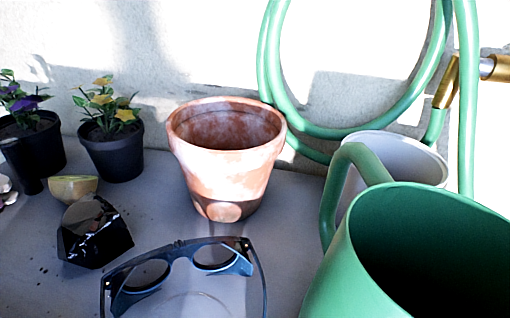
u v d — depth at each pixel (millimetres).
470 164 331
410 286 247
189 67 433
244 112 409
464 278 202
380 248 238
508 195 445
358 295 138
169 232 361
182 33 406
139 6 396
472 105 308
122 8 403
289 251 348
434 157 348
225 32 393
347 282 145
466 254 195
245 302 293
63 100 517
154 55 433
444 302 224
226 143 426
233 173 311
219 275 317
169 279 309
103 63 458
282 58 398
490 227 176
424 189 191
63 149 450
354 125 432
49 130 403
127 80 467
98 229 299
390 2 336
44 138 400
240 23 383
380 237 229
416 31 347
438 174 334
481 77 330
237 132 418
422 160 364
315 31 370
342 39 369
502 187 439
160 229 365
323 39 373
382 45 363
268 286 309
